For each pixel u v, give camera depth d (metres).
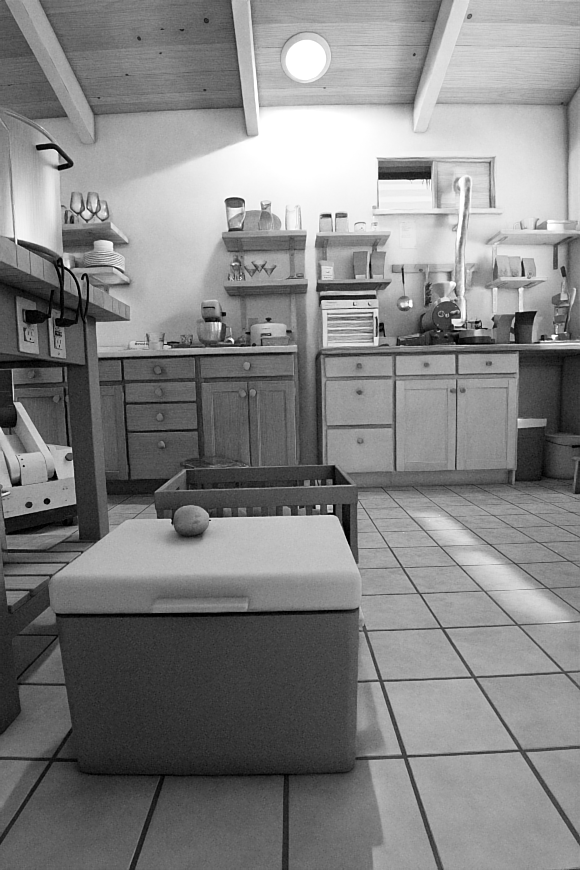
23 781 0.673
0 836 0.580
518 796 0.629
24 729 0.789
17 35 2.503
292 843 0.573
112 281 3.104
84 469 1.214
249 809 0.627
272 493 1.017
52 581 0.649
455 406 2.702
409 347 2.644
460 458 2.733
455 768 0.687
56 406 2.666
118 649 0.659
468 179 3.020
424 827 0.589
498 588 1.333
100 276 2.965
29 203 1.000
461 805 0.620
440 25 2.446
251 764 0.683
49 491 2.019
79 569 0.678
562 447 2.892
